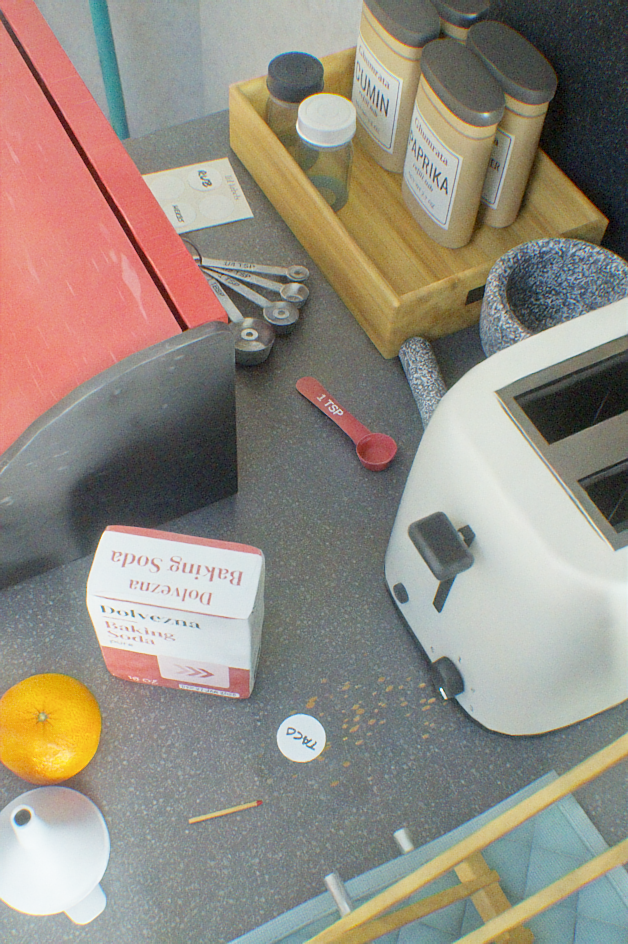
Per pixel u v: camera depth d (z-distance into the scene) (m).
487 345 0.713
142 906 0.564
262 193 0.856
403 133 0.824
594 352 0.527
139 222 0.592
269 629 0.652
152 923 0.560
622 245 0.806
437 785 0.603
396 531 0.611
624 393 0.574
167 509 0.675
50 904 0.554
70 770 0.576
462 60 0.734
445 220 0.794
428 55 0.736
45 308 0.577
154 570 0.540
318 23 1.148
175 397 0.579
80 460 0.586
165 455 0.622
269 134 0.801
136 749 0.610
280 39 1.255
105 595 0.532
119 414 0.568
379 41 0.785
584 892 0.568
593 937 0.556
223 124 0.899
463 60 0.734
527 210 0.837
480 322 0.723
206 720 0.620
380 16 0.766
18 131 0.639
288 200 0.812
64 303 0.575
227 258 0.817
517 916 0.431
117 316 0.563
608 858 0.414
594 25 0.742
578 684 0.539
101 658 0.639
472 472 0.498
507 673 0.543
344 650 0.645
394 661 0.642
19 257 0.597
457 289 0.734
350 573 0.674
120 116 1.407
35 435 0.550
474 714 0.603
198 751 0.610
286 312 0.771
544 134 0.842
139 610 0.536
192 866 0.576
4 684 0.629
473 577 0.524
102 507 0.636
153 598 0.532
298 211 0.802
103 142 0.627
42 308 0.577
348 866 0.578
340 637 0.650
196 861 0.577
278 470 0.714
